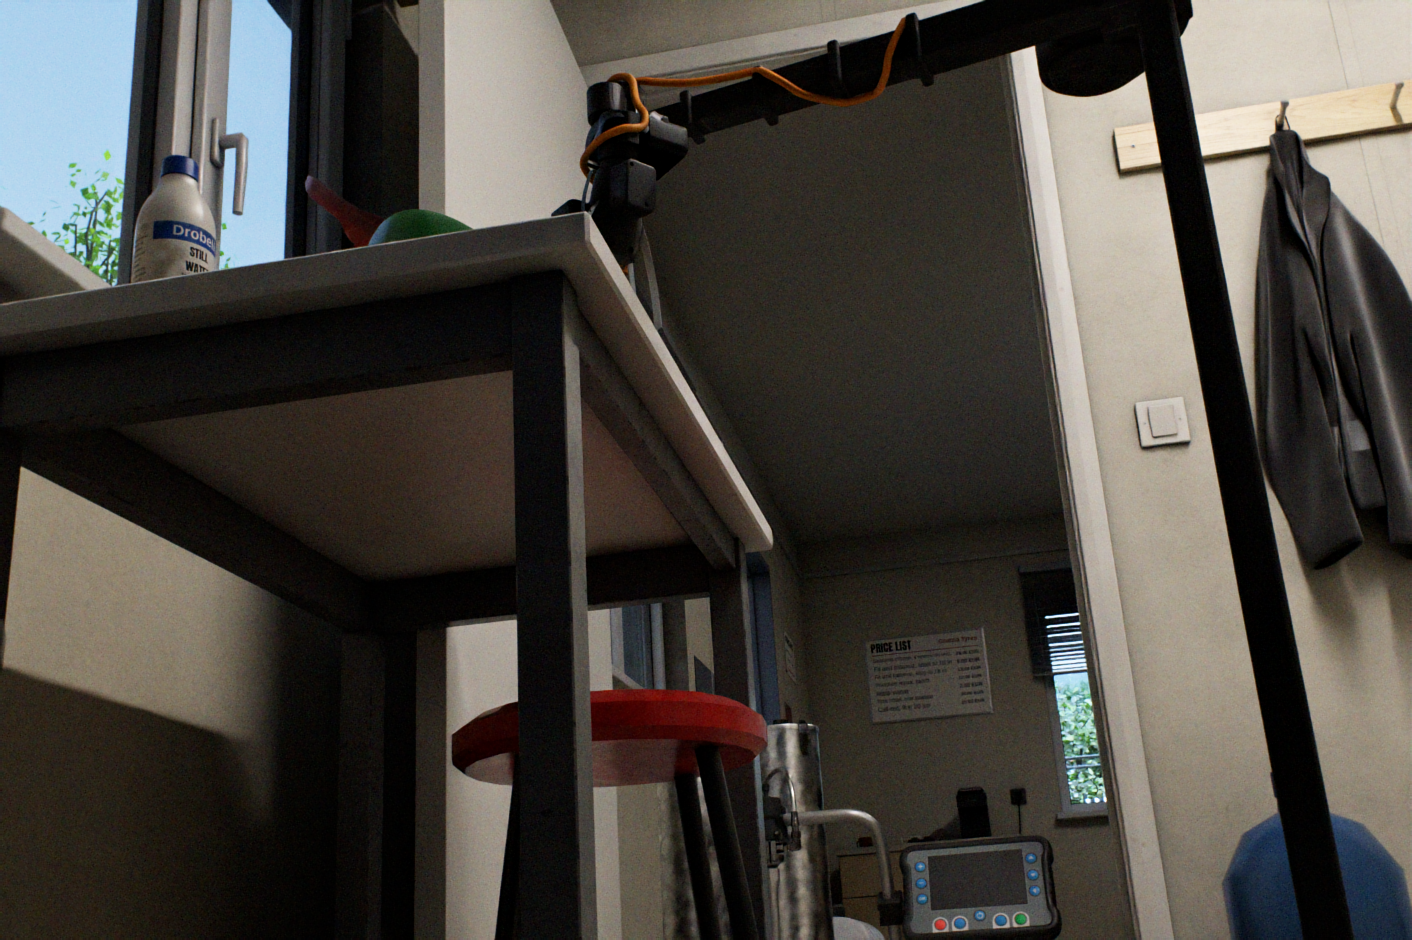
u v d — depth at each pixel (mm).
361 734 1757
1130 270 2796
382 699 1800
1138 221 2823
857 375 5836
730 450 6015
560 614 1003
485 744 1297
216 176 2142
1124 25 1557
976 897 2738
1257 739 2495
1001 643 7563
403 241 1086
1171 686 2549
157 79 2114
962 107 4111
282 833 1990
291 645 2078
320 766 2122
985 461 6885
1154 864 2452
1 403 1156
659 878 4024
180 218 1286
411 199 2767
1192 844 2465
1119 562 2631
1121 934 7032
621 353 1233
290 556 1620
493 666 2030
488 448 1419
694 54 3122
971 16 1590
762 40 3098
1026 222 2914
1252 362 2694
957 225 4742
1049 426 6505
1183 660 2558
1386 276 2642
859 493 7209
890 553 7825
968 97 4067
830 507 7387
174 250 1274
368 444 1390
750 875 1616
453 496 1542
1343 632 2520
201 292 1107
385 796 2329
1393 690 2476
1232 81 2873
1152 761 2517
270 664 2012
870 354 5652
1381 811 2424
